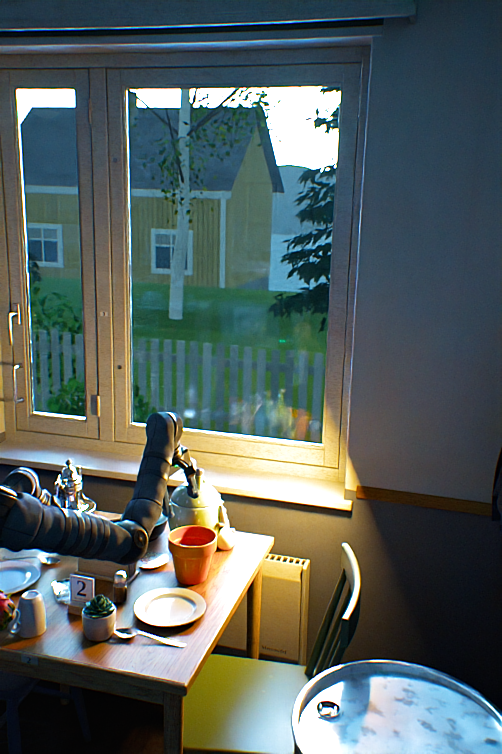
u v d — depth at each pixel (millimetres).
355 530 2550
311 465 2716
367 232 2331
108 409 2900
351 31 2183
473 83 2164
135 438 2898
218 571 2239
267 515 2633
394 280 2338
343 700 1730
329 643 2131
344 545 2182
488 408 2340
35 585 2147
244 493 2607
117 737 2634
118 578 2038
